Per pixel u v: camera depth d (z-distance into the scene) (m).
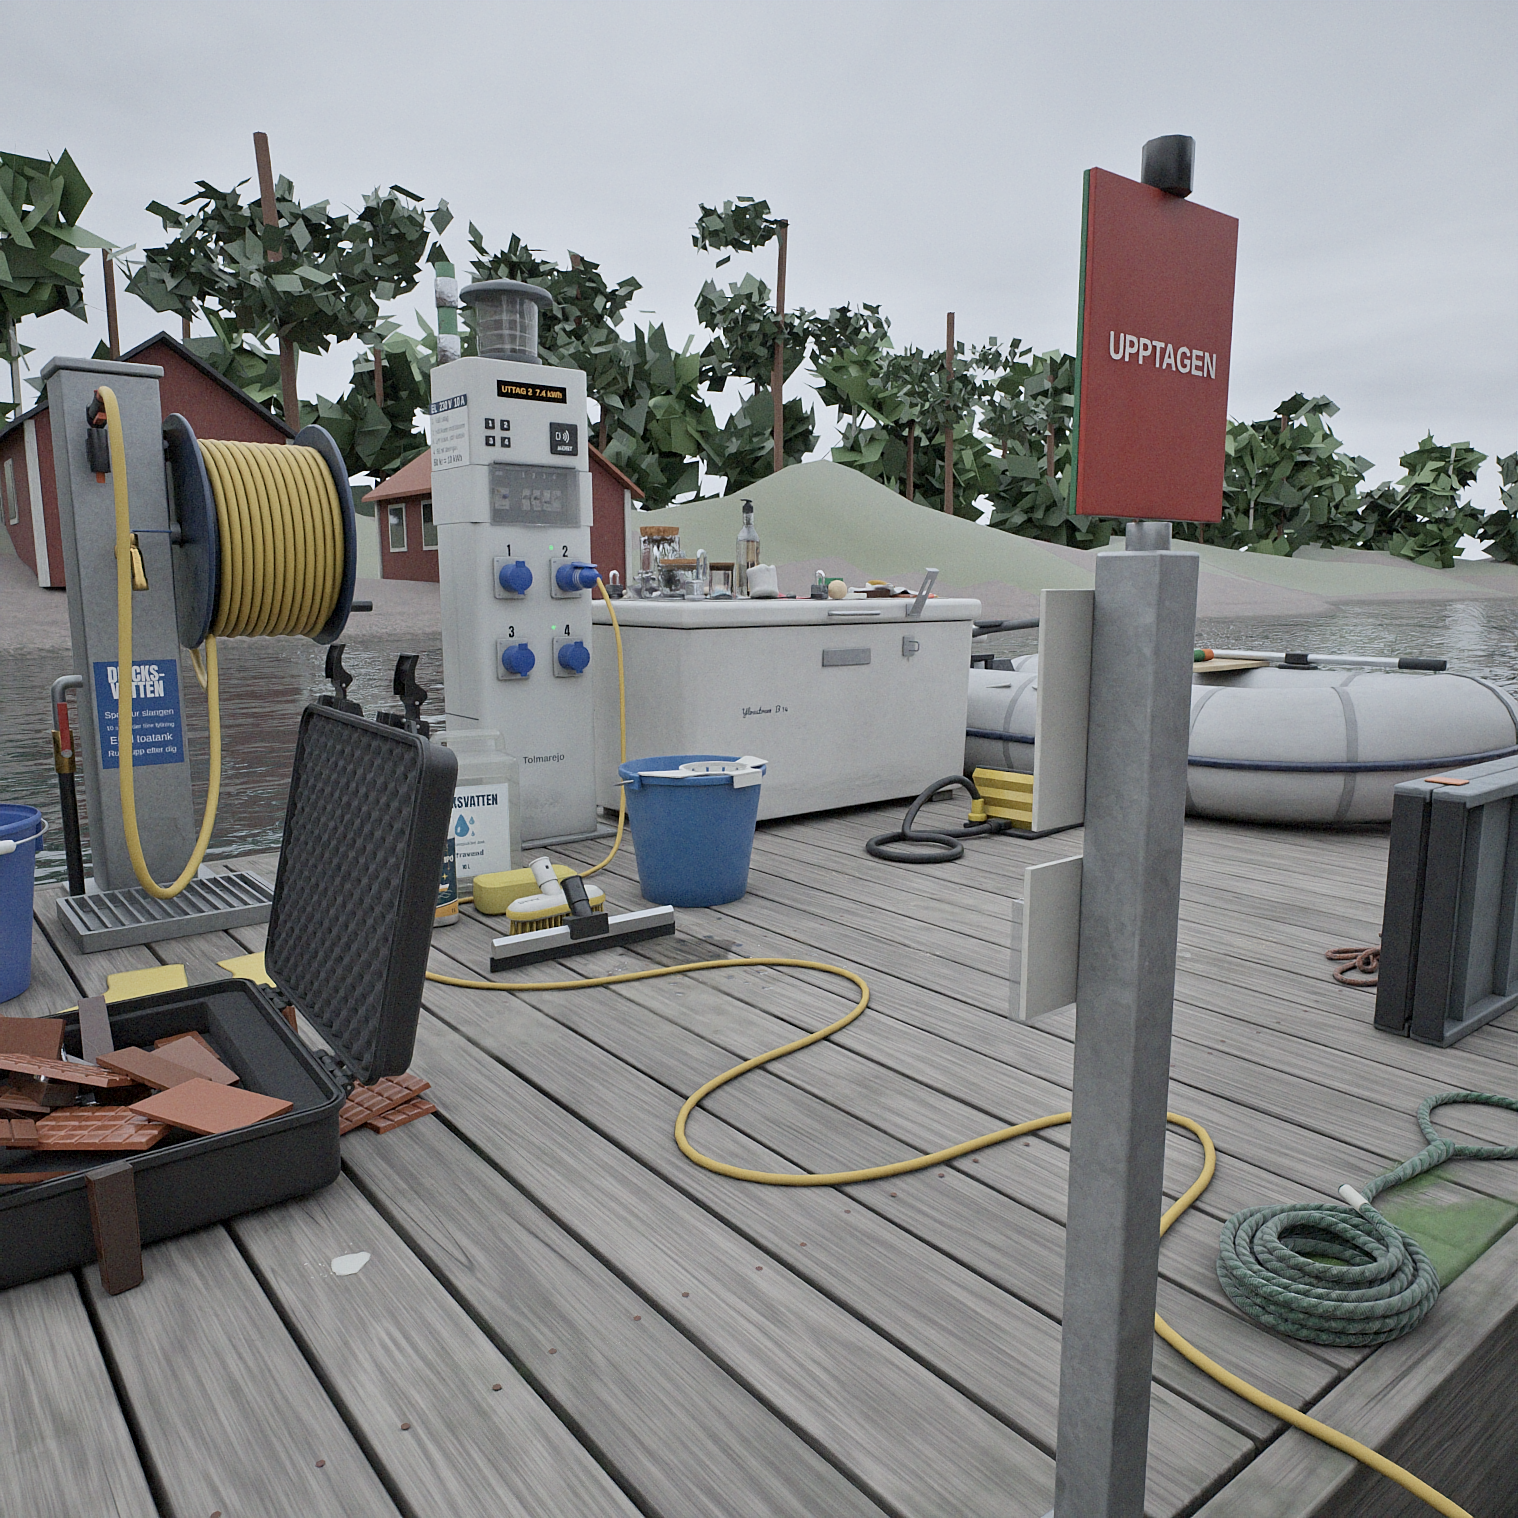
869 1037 1.555
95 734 2.150
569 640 2.675
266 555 2.202
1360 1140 1.267
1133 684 0.615
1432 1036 1.518
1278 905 2.192
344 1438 0.827
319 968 1.341
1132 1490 0.699
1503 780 1.558
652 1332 0.943
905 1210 1.129
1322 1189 1.168
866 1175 1.178
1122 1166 0.652
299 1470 0.797
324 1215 1.120
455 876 2.063
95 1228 0.988
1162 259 0.593
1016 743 3.281
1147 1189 0.667
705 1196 1.152
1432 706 2.711
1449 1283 1.031
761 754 2.789
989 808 2.863
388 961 1.142
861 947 1.939
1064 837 2.779
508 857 2.290
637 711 2.803
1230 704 2.841
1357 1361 0.912
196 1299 0.987
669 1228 1.095
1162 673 0.611
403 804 1.183
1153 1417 0.847
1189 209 0.602
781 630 2.770
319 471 2.290
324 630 2.441
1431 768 2.663
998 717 3.330
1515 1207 1.133
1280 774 2.736
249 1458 0.808
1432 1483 0.903
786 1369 0.899
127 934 1.942
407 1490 0.780
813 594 2.907
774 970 1.824
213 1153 1.072
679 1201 1.143
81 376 2.065
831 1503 0.768
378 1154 1.237
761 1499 0.771
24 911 1.704
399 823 1.192
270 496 2.205
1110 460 0.586
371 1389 0.878
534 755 2.667
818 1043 1.538
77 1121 1.168
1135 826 0.623
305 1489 0.780
